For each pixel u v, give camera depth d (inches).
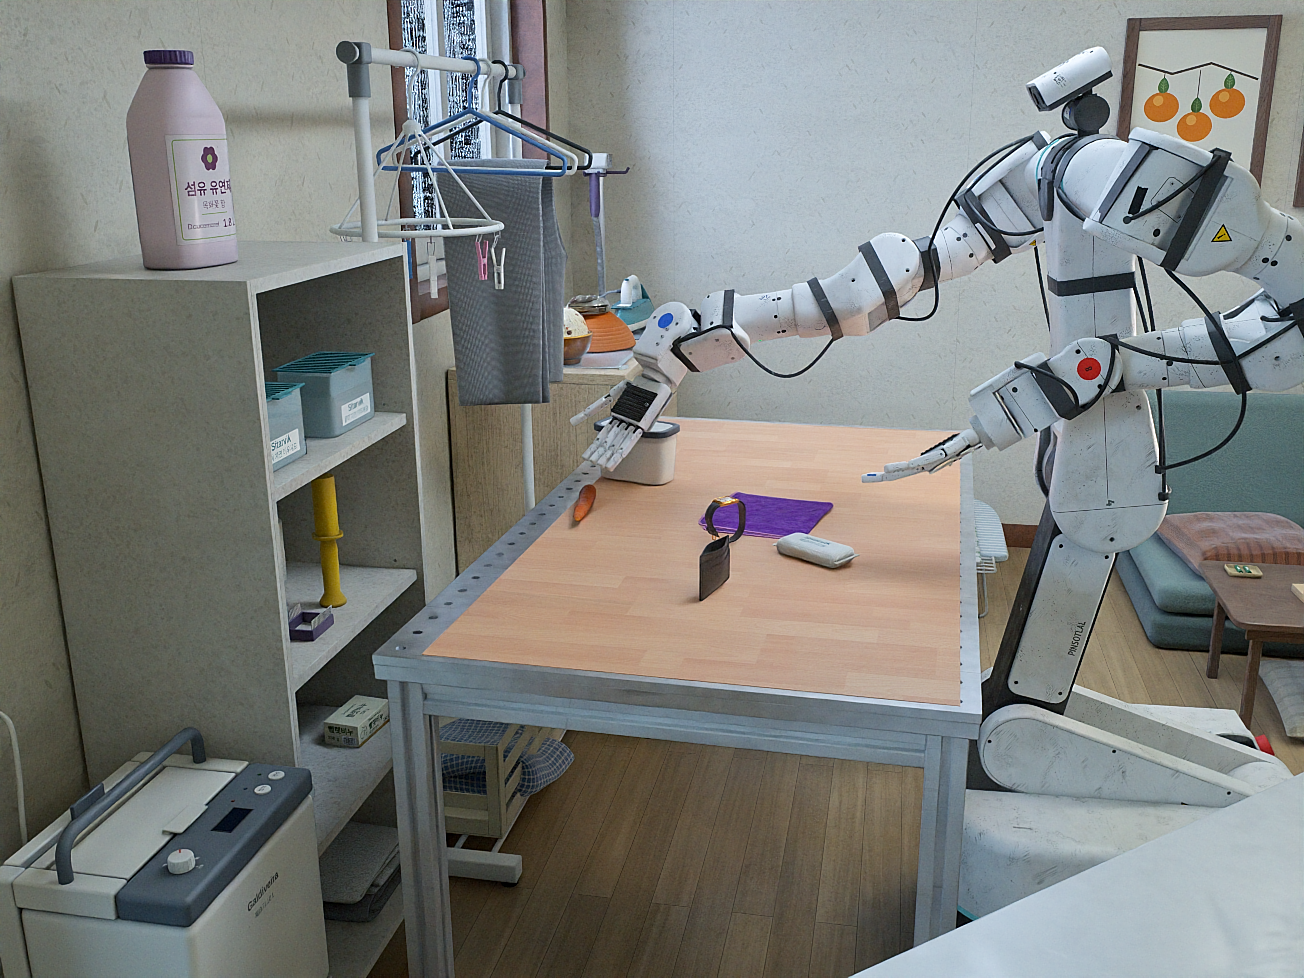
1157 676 125.03
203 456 61.19
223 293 58.51
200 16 76.16
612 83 157.06
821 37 150.57
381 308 77.38
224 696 64.98
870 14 148.74
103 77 67.31
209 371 59.81
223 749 65.95
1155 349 63.34
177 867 54.25
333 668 85.53
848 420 163.13
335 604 75.43
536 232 104.43
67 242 65.07
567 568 70.27
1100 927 27.93
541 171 97.61
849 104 152.08
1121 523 69.21
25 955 55.24
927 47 148.50
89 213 66.71
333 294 77.76
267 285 60.01
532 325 106.32
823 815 100.52
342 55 75.46
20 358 62.01
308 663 67.76
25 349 61.51
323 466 67.90
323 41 92.18
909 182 153.23
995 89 148.30
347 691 85.83
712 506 73.07
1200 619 129.66
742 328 79.23
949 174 152.04
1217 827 31.82
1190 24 141.34
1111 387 63.45
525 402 108.29
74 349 60.96
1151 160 58.10
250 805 59.84
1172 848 30.92
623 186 160.43
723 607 64.42
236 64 80.48
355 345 78.44
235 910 56.40
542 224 104.30
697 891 90.73
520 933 86.20
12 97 60.57
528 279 105.47
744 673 56.68
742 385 164.67
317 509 73.83
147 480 62.22
